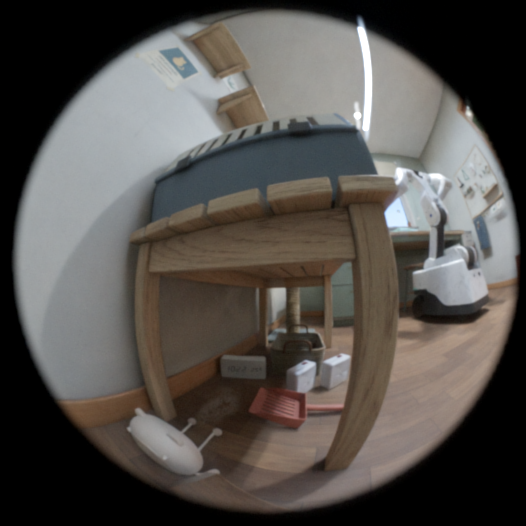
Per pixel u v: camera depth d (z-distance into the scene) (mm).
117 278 205
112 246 197
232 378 415
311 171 179
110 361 144
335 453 69
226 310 577
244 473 64
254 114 624
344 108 1174
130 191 227
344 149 166
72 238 110
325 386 329
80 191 111
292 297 951
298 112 1380
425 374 198
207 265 180
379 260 116
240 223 177
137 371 194
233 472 64
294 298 949
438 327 456
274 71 785
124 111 128
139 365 205
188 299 396
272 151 195
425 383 163
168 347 297
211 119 481
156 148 269
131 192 230
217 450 113
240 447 130
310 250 146
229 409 251
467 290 323
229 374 424
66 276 97
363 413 83
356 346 122
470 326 224
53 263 70
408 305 1356
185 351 346
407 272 1169
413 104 574
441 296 523
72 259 112
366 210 127
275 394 295
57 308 68
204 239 190
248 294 784
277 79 900
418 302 782
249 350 698
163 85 186
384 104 861
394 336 97
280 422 194
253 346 748
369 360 100
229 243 176
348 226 138
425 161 1355
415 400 131
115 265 203
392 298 105
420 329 556
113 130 130
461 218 895
